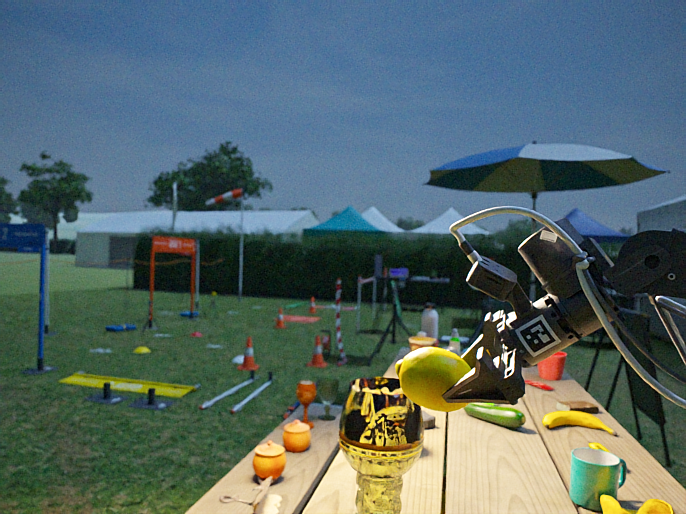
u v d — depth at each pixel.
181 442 2.954
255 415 3.518
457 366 0.560
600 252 0.482
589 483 0.837
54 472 2.463
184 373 4.650
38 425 3.108
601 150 3.064
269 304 11.407
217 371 4.784
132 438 2.979
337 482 0.925
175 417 3.400
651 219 8.265
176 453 2.788
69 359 5.009
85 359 5.044
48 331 6.417
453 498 0.874
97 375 4.429
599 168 3.863
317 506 0.831
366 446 0.705
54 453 2.694
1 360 4.814
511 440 1.172
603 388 4.589
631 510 0.826
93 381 4.178
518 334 0.517
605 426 1.241
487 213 0.499
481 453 1.087
